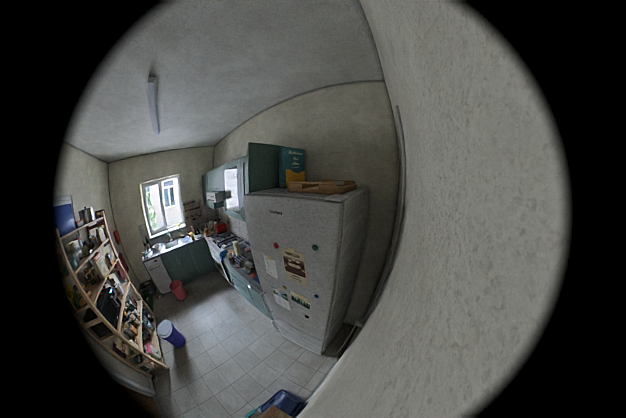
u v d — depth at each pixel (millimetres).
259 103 1169
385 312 252
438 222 107
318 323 715
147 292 732
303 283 663
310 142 1197
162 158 1284
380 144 885
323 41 303
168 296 1104
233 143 1914
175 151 1542
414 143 234
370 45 268
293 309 810
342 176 1126
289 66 575
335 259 536
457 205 64
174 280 1384
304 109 1126
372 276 1163
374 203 1035
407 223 351
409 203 353
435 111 72
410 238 266
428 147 135
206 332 907
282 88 922
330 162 1150
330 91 929
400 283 234
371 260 1143
